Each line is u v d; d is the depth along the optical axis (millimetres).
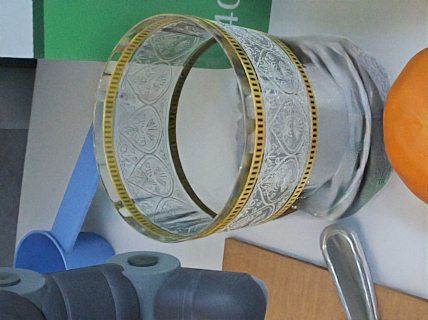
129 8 370
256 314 148
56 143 543
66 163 537
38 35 340
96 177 460
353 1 398
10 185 642
